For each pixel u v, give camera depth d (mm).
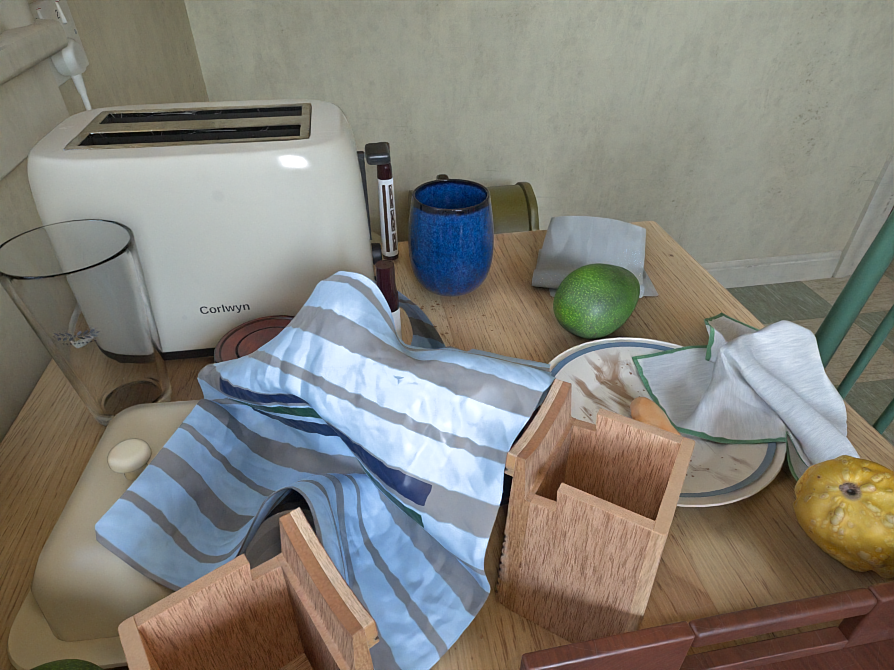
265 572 271
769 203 1877
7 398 531
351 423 336
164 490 339
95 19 819
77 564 320
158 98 1049
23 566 386
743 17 1529
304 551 256
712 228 1898
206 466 379
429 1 1388
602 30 1489
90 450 465
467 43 1454
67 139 475
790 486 432
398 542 380
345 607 235
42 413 499
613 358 532
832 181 1867
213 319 525
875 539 342
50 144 466
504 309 619
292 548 260
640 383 516
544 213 1766
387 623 343
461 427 327
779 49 1593
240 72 1413
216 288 508
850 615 308
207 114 544
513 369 338
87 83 768
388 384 323
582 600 319
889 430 1498
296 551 256
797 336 501
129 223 465
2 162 539
